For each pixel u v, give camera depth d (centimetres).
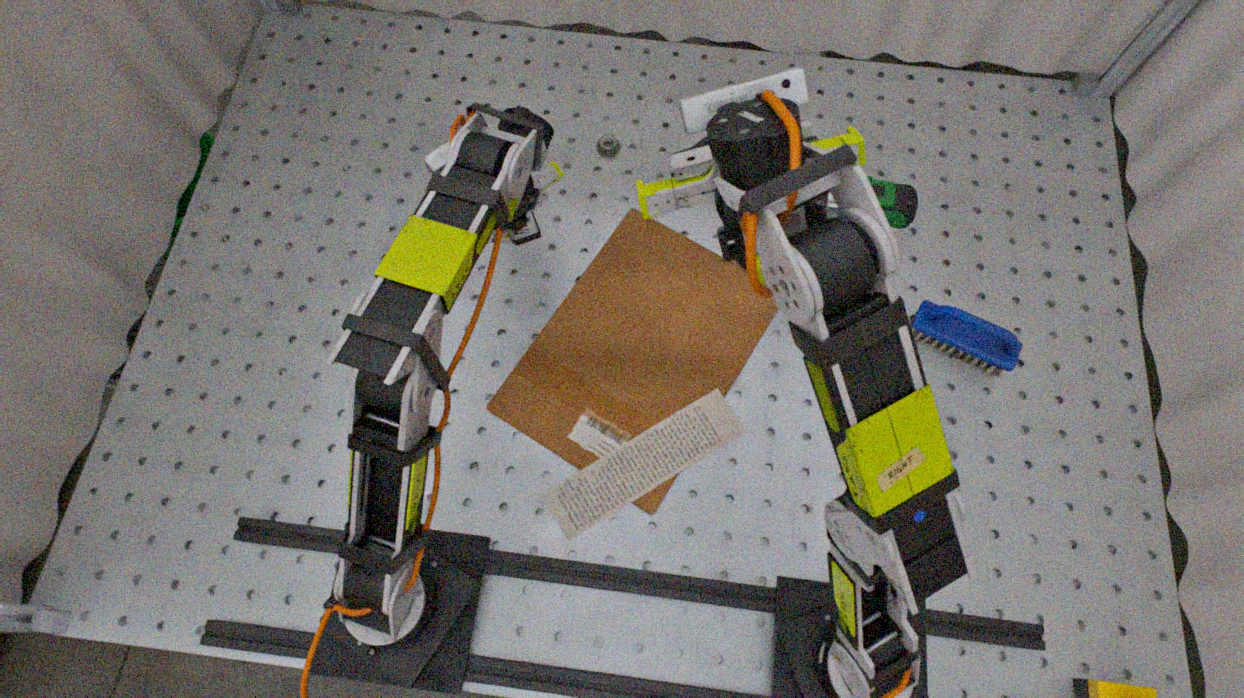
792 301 48.1
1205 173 102.0
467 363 109.1
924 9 119.1
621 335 110.3
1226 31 103.1
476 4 130.8
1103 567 98.7
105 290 104.1
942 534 54.9
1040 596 97.3
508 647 95.0
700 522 100.7
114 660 161.7
